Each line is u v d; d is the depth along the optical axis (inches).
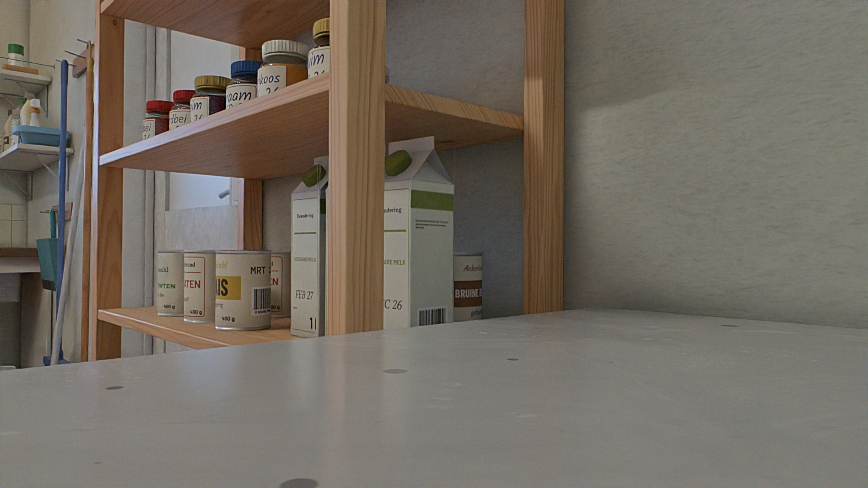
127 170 85.92
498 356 14.58
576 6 30.12
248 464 7.21
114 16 45.35
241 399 10.30
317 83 23.28
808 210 22.66
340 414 9.41
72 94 102.25
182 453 7.58
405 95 25.13
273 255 39.98
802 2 22.87
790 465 7.29
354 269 21.92
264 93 31.09
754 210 24.03
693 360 14.21
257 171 47.25
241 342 29.35
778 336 18.28
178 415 9.29
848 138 21.76
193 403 10.01
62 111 96.64
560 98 30.26
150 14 44.84
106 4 43.61
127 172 85.92
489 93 34.25
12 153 101.37
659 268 26.86
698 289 25.60
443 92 36.96
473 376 12.27
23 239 128.47
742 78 24.41
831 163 22.14
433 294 26.08
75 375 12.14
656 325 20.78
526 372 12.70
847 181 21.77
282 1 42.33
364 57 22.23
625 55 28.16
